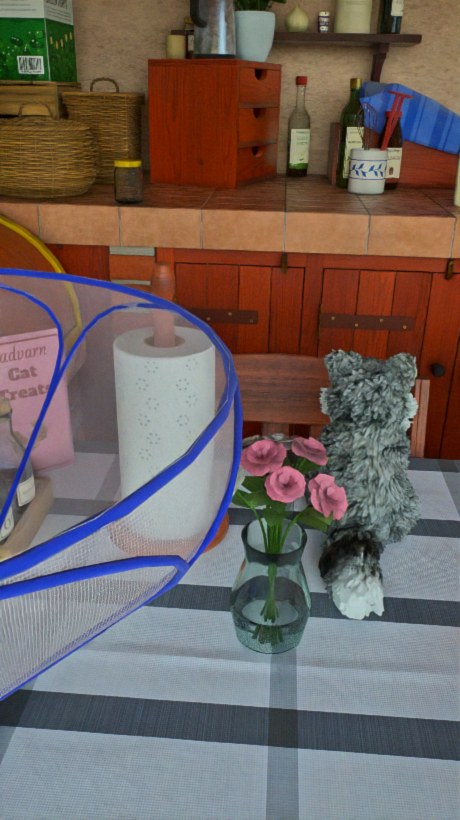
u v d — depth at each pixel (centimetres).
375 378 82.7
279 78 212.1
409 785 54.3
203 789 53.6
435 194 197.3
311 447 60.2
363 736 58.4
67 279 64.7
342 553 74.4
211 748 57.0
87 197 177.2
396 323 176.6
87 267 176.3
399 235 163.0
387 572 78.5
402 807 52.6
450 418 187.1
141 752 56.5
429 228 161.9
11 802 52.3
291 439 60.5
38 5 189.7
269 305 177.3
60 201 170.0
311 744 57.5
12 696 61.4
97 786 53.7
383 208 171.0
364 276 172.3
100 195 181.0
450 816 52.1
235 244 166.7
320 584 76.3
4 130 165.5
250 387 107.6
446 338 177.6
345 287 173.8
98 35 226.0
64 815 51.5
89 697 61.5
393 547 82.8
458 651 67.6
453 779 54.9
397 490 79.8
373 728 59.1
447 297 173.1
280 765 55.7
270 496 56.7
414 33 219.4
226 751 56.7
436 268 170.2
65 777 54.3
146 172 233.2
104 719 59.4
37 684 62.7
